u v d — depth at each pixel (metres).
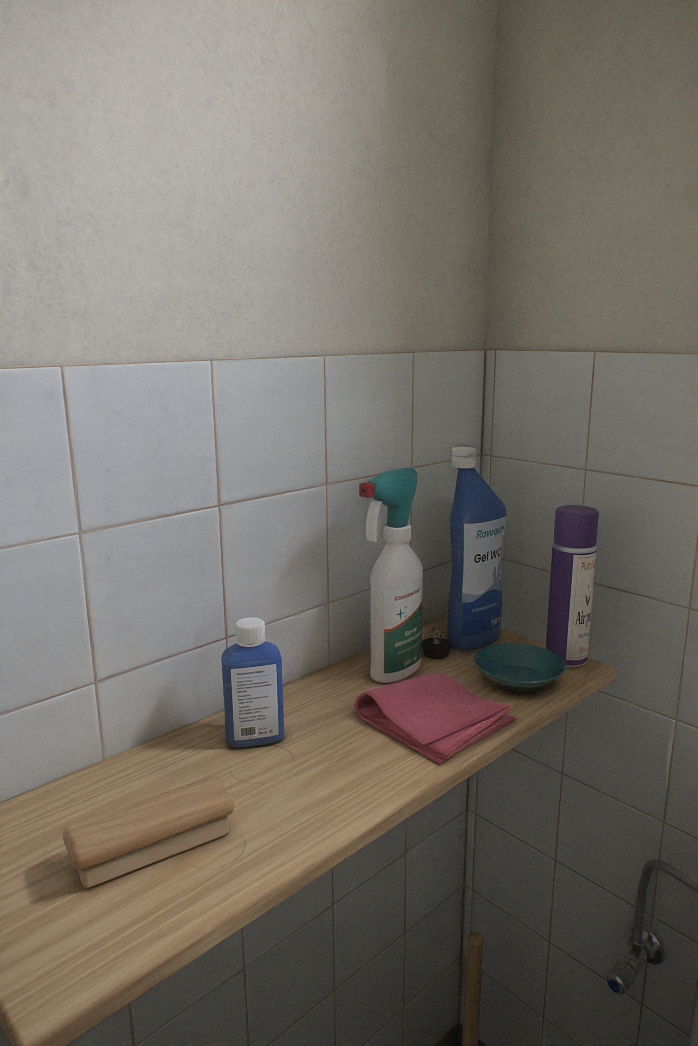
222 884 0.560
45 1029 0.445
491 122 0.966
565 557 0.879
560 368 0.953
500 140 0.965
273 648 0.737
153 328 0.691
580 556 0.872
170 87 0.660
